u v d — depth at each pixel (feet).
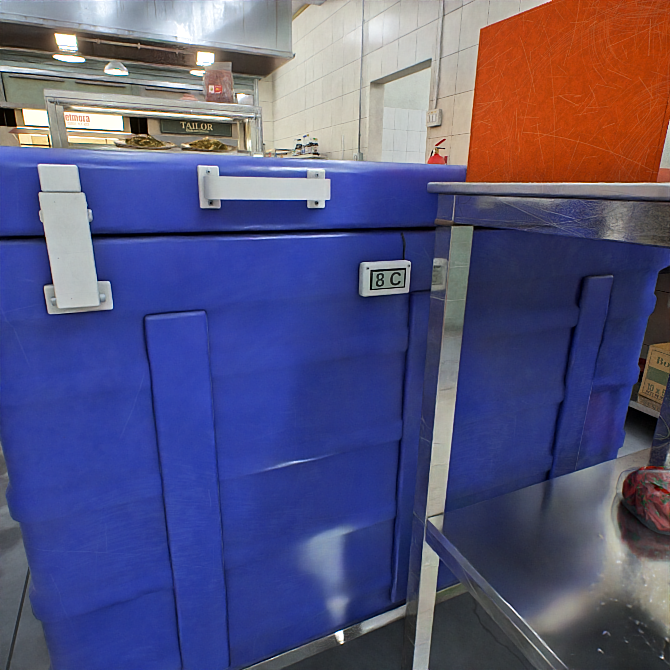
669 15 1.081
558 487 2.370
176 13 10.566
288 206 1.788
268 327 1.965
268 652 2.491
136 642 2.133
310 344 2.046
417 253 2.106
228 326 1.892
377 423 2.343
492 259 2.297
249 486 2.148
